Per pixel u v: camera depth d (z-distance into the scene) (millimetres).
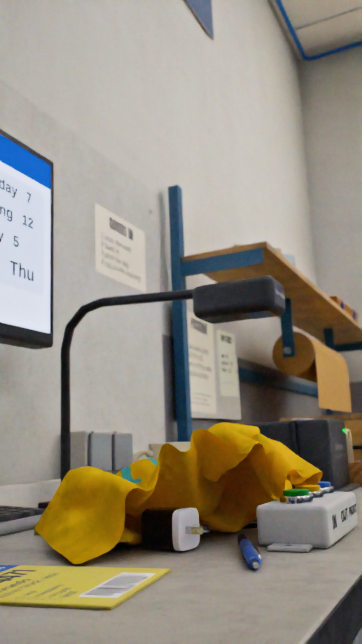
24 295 872
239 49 2486
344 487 1057
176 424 1546
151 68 1675
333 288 3249
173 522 526
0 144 865
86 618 335
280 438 1038
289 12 3146
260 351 2248
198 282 1792
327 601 349
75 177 1204
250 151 2450
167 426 1500
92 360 1180
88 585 403
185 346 1542
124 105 1502
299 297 2027
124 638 297
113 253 1302
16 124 1056
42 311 905
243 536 539
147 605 356
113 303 968
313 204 3375
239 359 2031
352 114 3361
